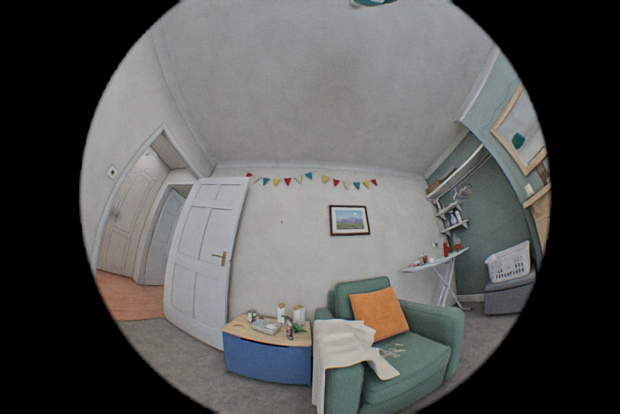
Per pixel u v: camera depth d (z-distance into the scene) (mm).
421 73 639
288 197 1581
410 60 570
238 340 439
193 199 1238
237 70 712
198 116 1011
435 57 429
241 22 318
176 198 1746
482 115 495
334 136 1479
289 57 696
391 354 281
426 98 850
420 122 1133
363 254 1274
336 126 1354
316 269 1172
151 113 435
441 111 910
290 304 963
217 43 412
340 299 795
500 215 504
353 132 1413
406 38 397
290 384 280
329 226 1425
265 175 1739
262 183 1664
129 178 686
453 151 1277
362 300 681
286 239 1312
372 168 1931
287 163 1851
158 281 929
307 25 446
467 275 818
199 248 958
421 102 912
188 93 719
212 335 517
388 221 1500
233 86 842
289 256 1221
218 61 570
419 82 729
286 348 466
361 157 1769
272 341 479
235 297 916
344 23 416
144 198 1050
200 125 1126
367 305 637
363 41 537
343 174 1848
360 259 1244
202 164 1455
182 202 1945
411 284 1067
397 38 429
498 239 482
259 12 280
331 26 451
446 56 355
